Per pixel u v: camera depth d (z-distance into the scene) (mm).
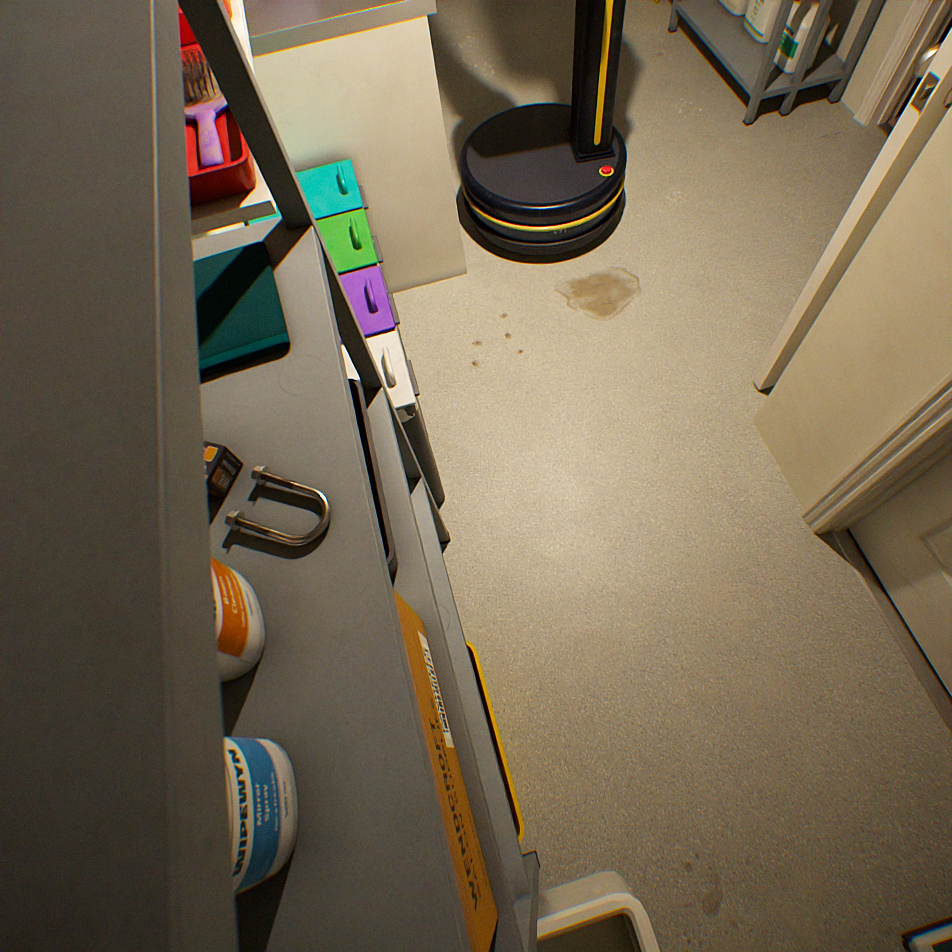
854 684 1443
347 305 804
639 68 2654
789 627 1515
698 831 1329
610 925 1184
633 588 1591
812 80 2324
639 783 1380
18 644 150
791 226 2148
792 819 1326
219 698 164
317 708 438
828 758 1375
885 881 1265
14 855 128
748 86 2338
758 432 1776
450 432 1853
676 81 2591
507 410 1875
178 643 152
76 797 133
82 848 128
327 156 1621
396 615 482
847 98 2419
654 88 2579
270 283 625
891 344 1171
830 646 1487
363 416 867
